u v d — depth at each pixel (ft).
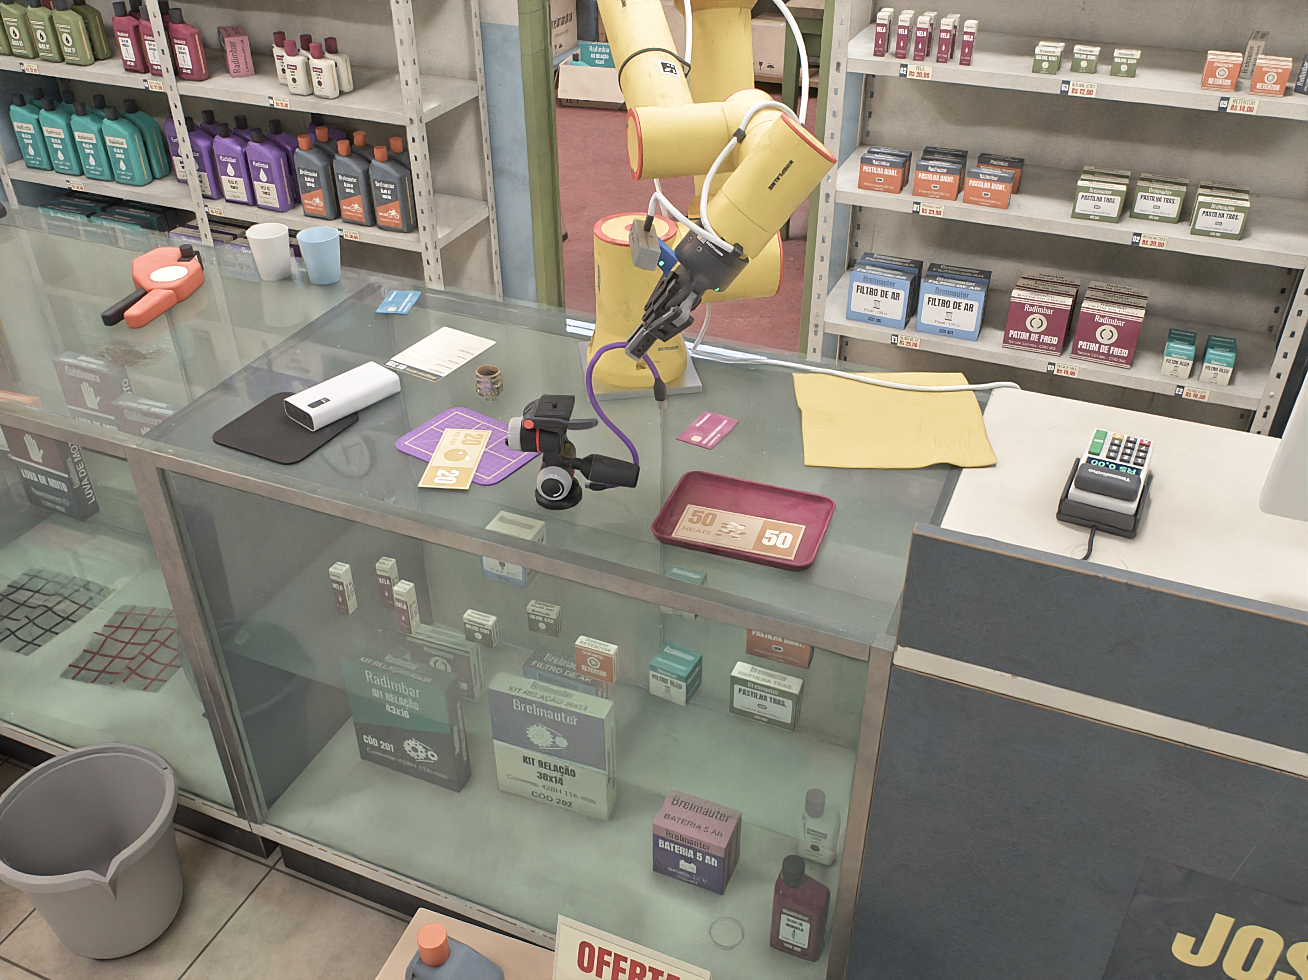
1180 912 4.229
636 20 4.595
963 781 4.316
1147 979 4.476
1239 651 3.576
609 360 5.510
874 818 4.609
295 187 11.585
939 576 3.872
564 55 21.149
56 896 5.920
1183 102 7.735
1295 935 4.074
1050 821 4.249
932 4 9.116
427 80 11.066
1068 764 4.076
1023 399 5.503
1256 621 3.500
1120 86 7.835
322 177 11.041
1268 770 3.762
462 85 10.923
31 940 6.605
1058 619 3.776
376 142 11.886
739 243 4.195
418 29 11.016
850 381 5.631
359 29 11.269
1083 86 7.919
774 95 20.177
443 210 11.522
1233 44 8.456
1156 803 4.013
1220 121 8.751
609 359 5.509
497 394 5.464
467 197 11.800
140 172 12.013
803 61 4.525
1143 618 3.649
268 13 11.584
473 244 12.078
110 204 12.963
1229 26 8.407
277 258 6.548
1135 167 9.156
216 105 12.453
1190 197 8.840
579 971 4.766
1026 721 4.049
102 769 6.563
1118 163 9.190
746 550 4.519
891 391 5.557
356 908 6.771
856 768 4.502
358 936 6.619
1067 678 3.884
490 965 4.459
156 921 6.399
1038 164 9.434
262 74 11.257
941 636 4.001
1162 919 4.282
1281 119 8.586
